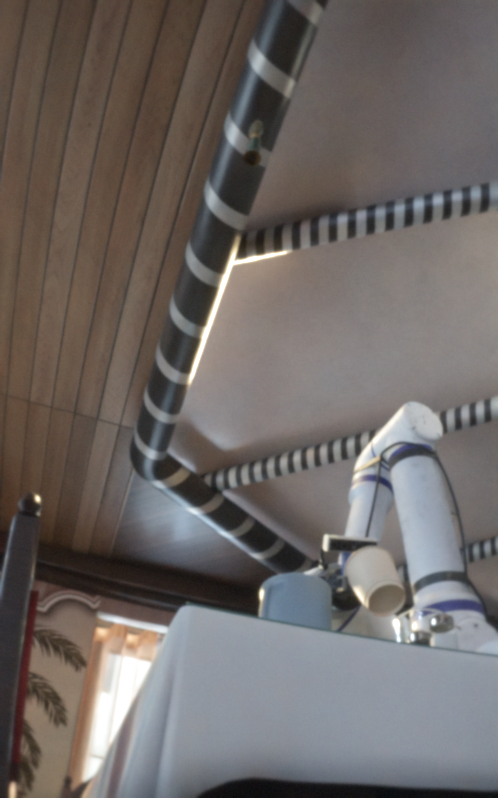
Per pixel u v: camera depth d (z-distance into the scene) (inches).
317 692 25.97
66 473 121.19
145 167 79.84
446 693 27.46
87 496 125.50
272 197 81.86
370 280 89.31
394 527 126.55
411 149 76.13
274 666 26.24
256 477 112.57
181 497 111.52
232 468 114.61
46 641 128.08
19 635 28.75
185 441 113.23
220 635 26.55
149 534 132.82
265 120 67.59
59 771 110.59
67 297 94.05
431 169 77.67
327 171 78.96
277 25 60.60
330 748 24.24
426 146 75.69
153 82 72.29
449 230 83.19
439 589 52.82
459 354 96.92
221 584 144.30
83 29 67.94
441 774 24.42
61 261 89.88
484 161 76.26
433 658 28.64
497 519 123.51
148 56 70.13
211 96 73.23
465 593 51.82
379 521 63.16
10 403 109.54
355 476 68.10
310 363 99.92
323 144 76.60
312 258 87.57
